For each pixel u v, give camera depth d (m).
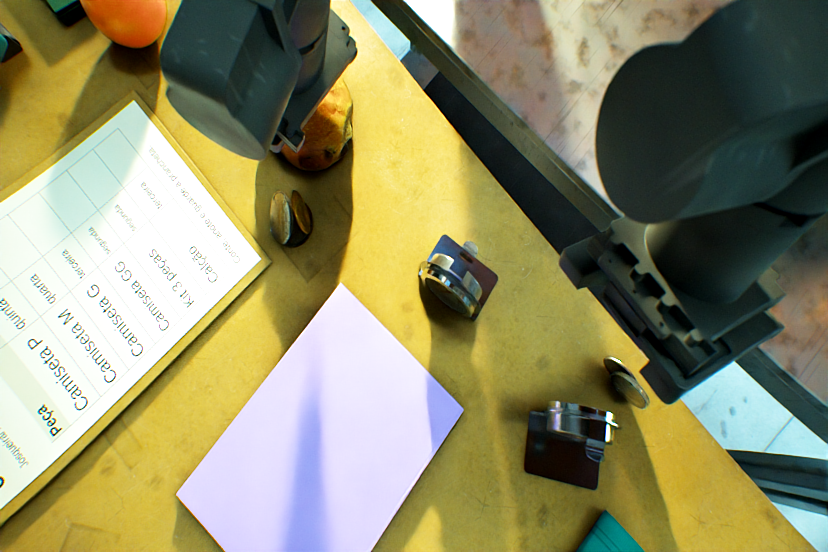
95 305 0.515
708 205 0.194
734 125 0.167
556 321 0.537
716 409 1.348
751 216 0.238
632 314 0.278
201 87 0.252
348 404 0.502
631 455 0.513
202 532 0.484
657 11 0.594
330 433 0.496
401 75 0.588
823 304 0.531
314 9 0.299
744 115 0.165
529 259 0.550
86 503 0.485
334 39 0.394
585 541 0.485
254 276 0.530
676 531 0.500
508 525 0.495
